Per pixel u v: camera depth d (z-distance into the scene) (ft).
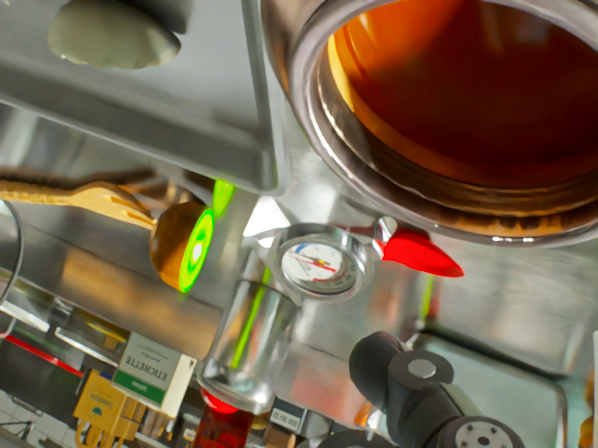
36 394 11.047
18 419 11.181
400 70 0.315
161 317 2.073
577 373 1.250
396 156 0.355
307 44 0.248
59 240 2.185
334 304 1.496
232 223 1.277
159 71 0.840
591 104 0.278
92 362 9.371
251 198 1.119
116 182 1.349
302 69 0.264
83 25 0.686
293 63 0.264
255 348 1.531
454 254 0.986
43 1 0.793
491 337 1.262
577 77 0.267
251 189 0.917
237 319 1.565
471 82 0.301
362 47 0.311
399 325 1.439
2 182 1.711
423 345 1.351
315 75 0.284
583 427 1.419
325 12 0.228
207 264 1.642
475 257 0.964
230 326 1.564
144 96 0.924
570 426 1.655
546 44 0.259
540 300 1.007
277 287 1.564
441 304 1.208
